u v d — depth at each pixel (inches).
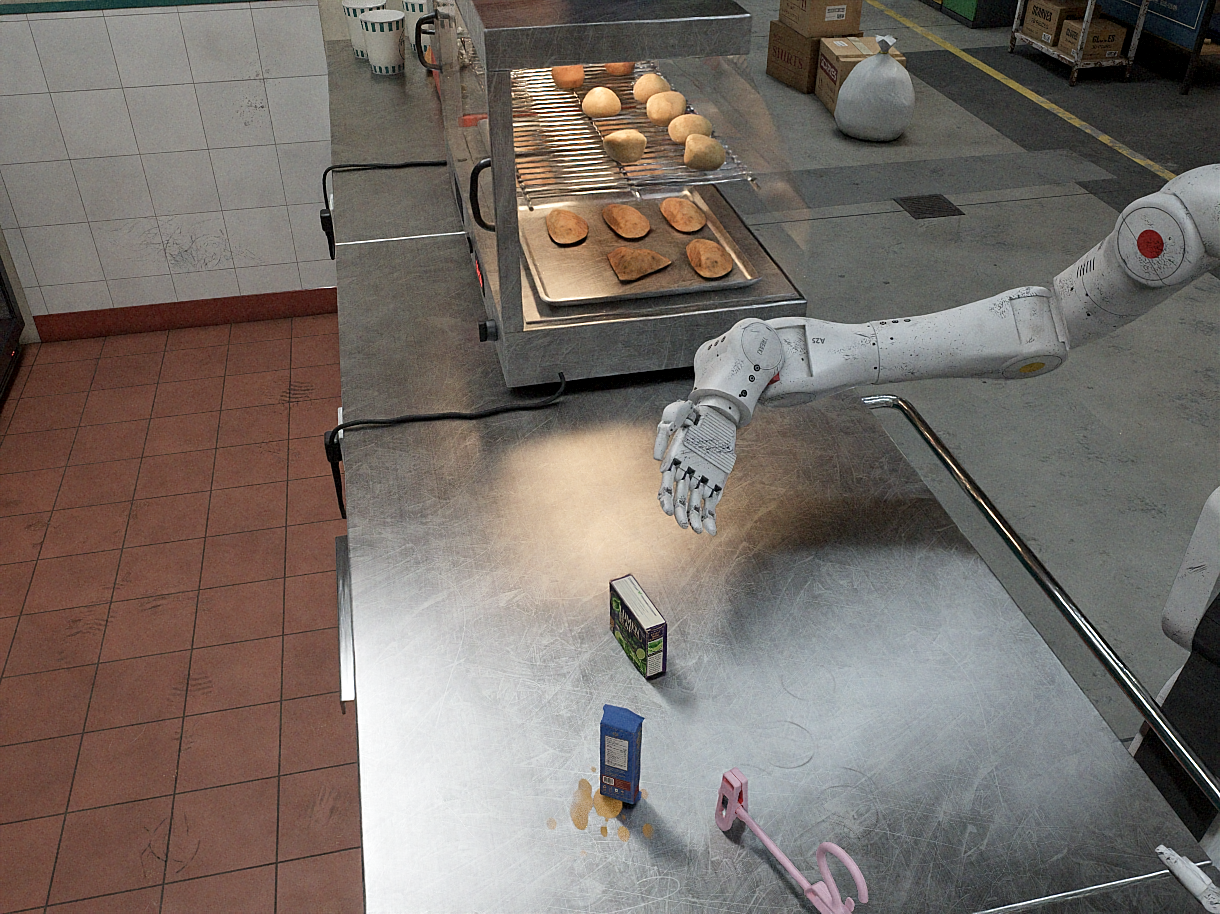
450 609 48.76
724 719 43.65
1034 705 44.25
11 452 120.58
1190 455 120.30
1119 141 200.90
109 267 136.58
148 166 130.61
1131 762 41.94
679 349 63.94
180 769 85.77
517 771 41.57
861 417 61.34
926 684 45.16
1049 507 112.77
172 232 135.80
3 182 128.02
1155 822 39.75
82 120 126.04
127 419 125.92
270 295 143.30
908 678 45.43
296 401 129.05
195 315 142.60
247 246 138.95
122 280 137.90
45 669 94.35
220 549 107.28
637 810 40.15
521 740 42.78
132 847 80.07
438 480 56.53
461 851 38.75
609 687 45.02
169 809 82.75
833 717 43.73
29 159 127.20
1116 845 38.97
